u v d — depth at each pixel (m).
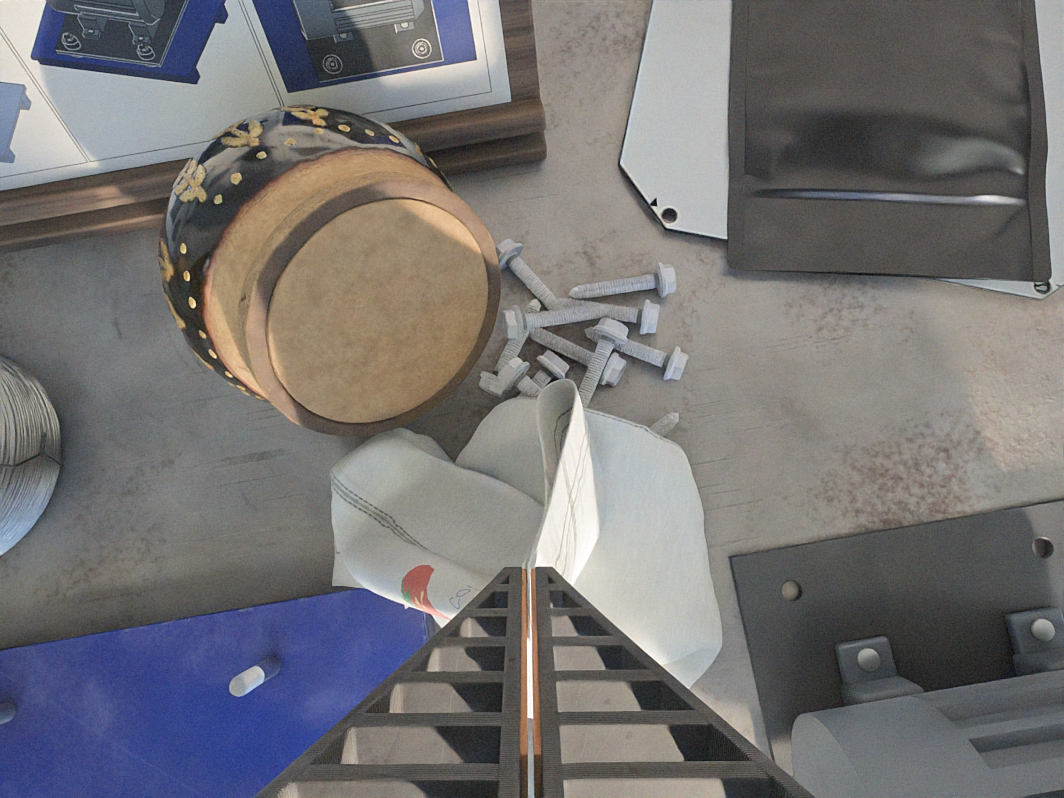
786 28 0.367
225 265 0.241
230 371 0.268
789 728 0.319
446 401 0.353
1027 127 0.352
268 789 0.091
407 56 0.324
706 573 0.322
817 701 0.320
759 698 0.324
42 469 0.340
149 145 0.340
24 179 0.345
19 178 0.344
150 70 0.313
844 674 0.317
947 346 0.350
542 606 0.142
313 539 0.344
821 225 0.353
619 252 0.363
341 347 0.257
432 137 0.342
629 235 0.364
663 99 0.369
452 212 0.259
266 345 0.240
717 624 0.319
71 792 0.304
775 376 0.350
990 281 0.348
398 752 0.105
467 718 0.106
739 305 0.356
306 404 0.260
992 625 0.323
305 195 0.239
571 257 0.363
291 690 0.308
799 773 0.282
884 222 0.352
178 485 0.350
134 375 0.360
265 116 0.262
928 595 0.326
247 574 0.342
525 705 0.110
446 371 0.294
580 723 0.105
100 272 0.370
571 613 0.139
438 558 0.235
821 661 0.323
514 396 0.352
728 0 0.377
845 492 0.340
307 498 0.347
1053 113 0.361
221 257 0.242
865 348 0.351
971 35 0.361
